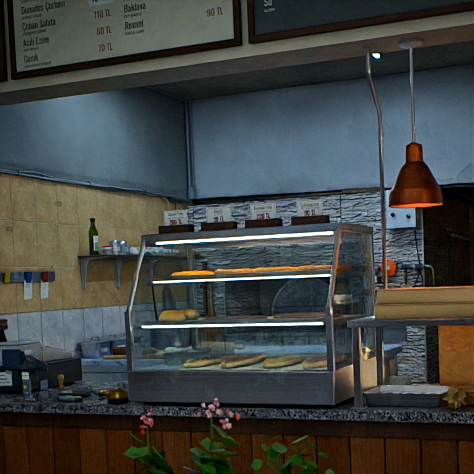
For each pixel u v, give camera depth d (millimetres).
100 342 5433
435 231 6530
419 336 6216
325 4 2869
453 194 7180
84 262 5557
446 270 6882
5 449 3444
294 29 2907
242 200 6643
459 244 7392
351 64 5924
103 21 3186
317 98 6485
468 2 2691
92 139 5690
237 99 6725
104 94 5824
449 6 2713
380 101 6309
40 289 5176
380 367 3121
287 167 6613
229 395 3025
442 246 6754
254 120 6686
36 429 3381
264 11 2951
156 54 3106
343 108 6416
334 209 6383
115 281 5916
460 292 2764
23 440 3408
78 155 5546
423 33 2800
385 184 6340
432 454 2804
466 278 7670
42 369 3580
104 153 5816
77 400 3329
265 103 6642
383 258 3097
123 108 6037
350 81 6382
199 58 3069
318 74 6176
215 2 3015
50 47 3279
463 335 3167
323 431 2927
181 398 3097
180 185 6774
